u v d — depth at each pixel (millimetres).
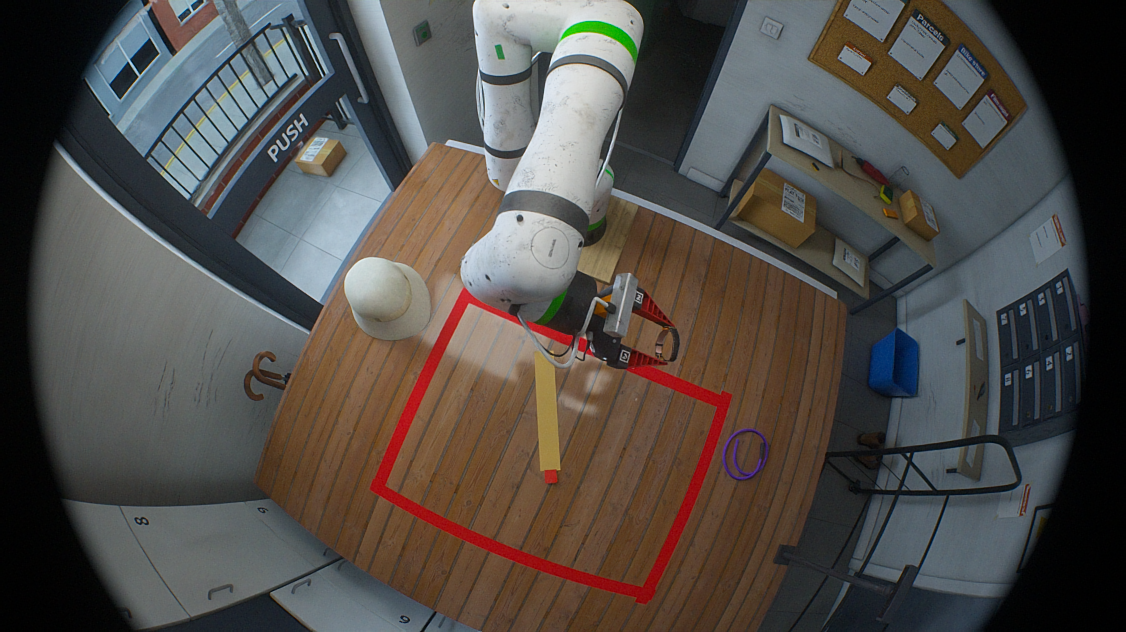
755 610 675
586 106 399
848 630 1153
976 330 968
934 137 912
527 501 799
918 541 936
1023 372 530
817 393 891
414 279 945
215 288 737
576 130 394
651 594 713
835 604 1253
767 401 885
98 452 301
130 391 454
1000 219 850
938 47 547
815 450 834
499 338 932
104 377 355
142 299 475
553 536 770
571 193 379
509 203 382
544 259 363
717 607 689
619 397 889
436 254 1008
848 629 1157
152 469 523
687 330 949
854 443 1622
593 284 553
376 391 875
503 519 782
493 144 730
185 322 646
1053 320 367
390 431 842
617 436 857
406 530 757
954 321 1283
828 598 1282
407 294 873
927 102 809
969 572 464
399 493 790
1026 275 668
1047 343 394
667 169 2202
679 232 1050
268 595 548
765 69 1258
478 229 1036
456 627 905
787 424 863
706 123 1740
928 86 743
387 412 858
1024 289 682
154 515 408
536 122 2306
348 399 863
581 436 856
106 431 347
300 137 1018
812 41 988
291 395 855
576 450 844
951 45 485
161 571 279
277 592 571
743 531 766
